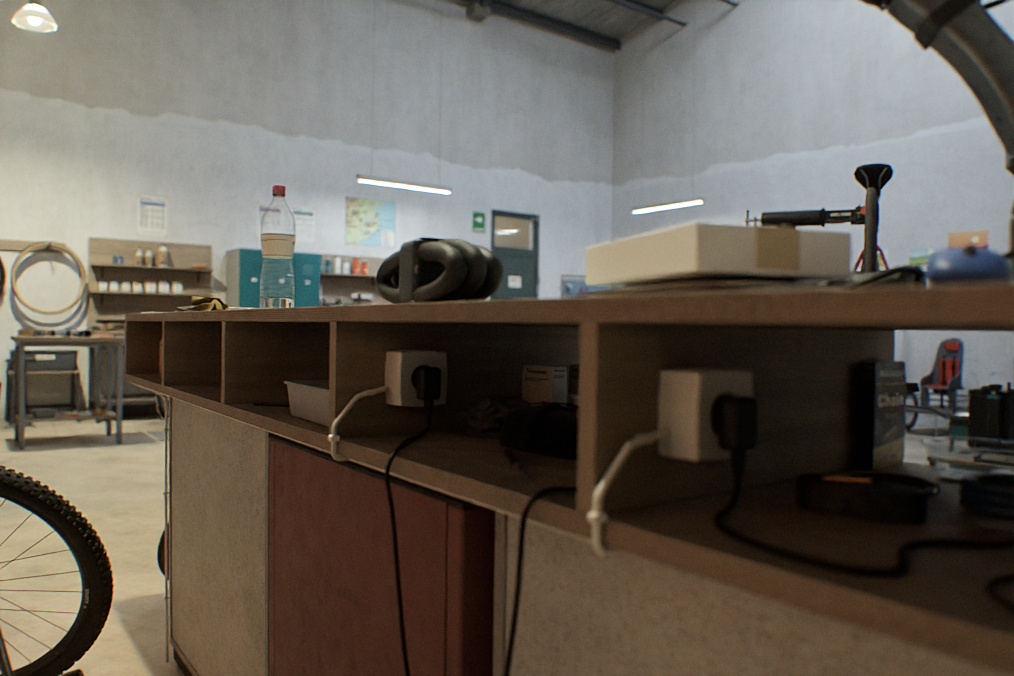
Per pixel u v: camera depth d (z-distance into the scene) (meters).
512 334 1.275
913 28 0.744
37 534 3.438
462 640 0.900
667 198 11.244
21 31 7.386
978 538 0.589
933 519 0.652
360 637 1.113
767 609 0.597
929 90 8.185
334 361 1.094
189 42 8.348
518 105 11.047
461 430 1.149
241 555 1.657
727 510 0.660
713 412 0.682
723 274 0.644
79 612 1.862
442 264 1.013
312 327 1.633
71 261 7.714
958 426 5.012
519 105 11.057
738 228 0.625
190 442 2.007
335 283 9.421
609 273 0.770
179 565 2.108
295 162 9.104
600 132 12.004
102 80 7.840
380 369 1.133
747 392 0.710
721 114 10.456
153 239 8.181
